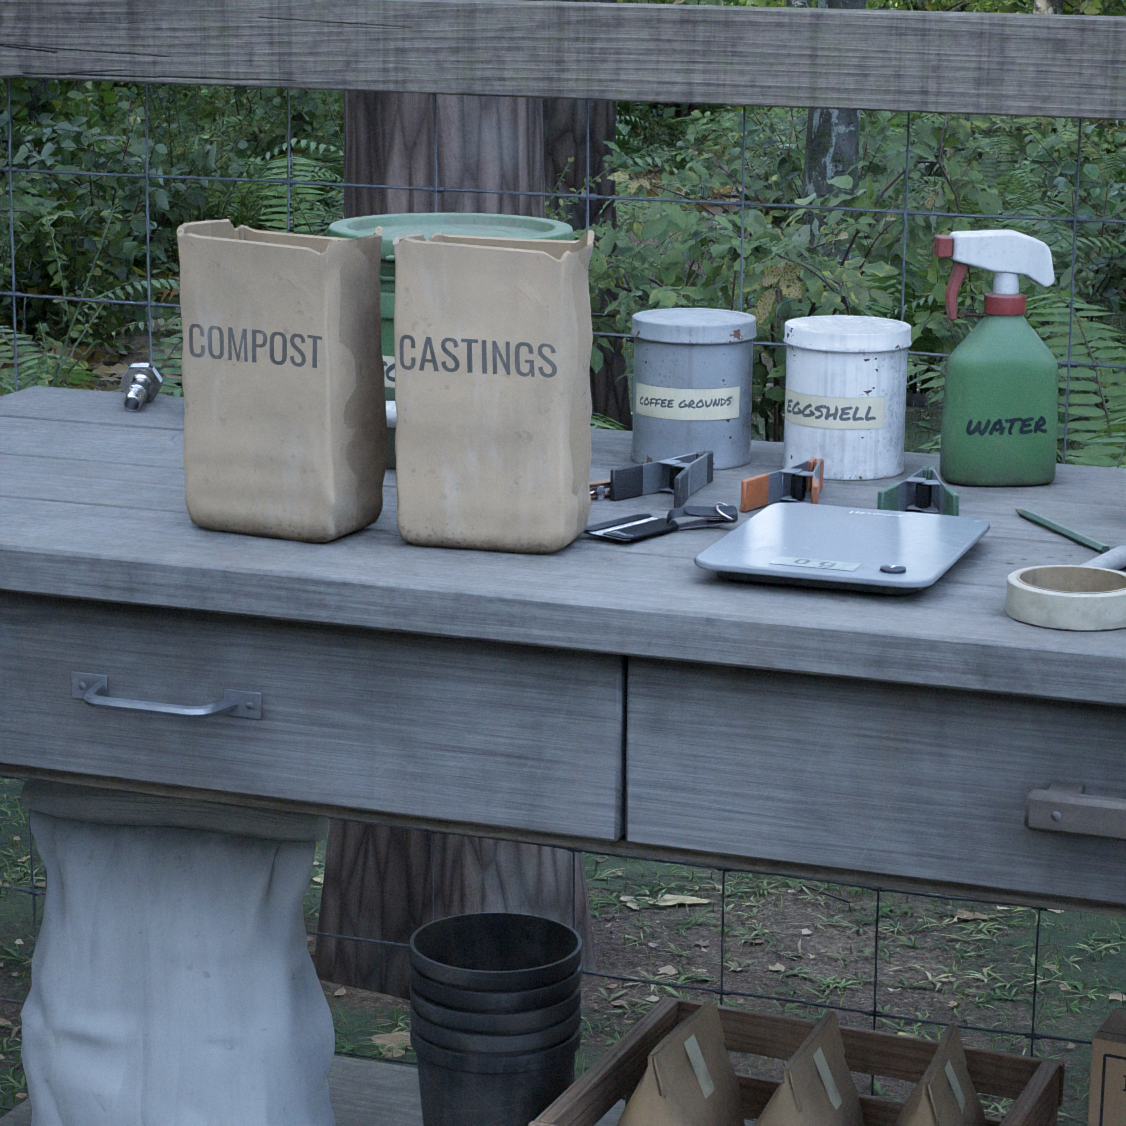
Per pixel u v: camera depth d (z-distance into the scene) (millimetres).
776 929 3751
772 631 1918
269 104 11039
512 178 3348
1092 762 1901
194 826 2511
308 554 2090
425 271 2064
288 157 2784
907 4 18975
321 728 2094
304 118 11162
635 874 3955
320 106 11544
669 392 2394
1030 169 9741
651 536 2162
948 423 2349
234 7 2697
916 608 1951
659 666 1993
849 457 2367
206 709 2086
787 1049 2510
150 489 2311
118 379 7801
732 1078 2422
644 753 2010
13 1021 3420
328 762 2098
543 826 2049
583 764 2028
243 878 2473
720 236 5929
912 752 1943
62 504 2250
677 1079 2346
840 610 1943
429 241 2059
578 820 2039
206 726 2127
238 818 2491
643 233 6130
